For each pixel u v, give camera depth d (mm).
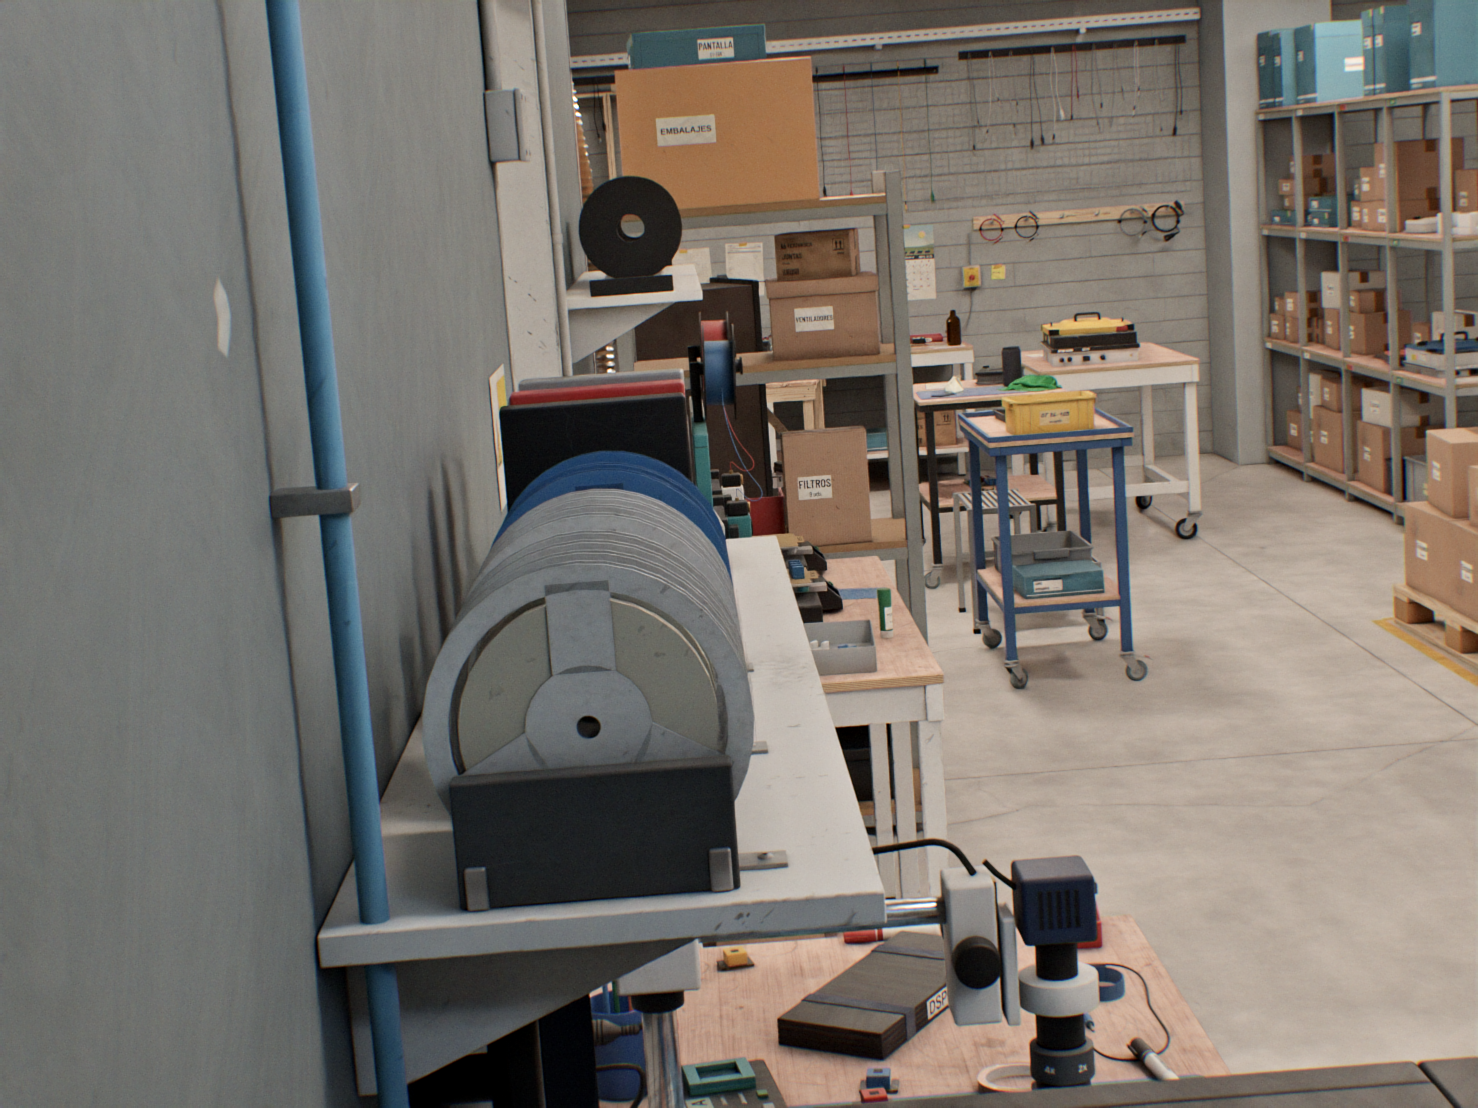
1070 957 2040
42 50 802
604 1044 2307
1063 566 7821
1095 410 8125
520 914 1204
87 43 866
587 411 1828
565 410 1827
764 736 1547
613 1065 2215
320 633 1288
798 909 1200
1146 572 9668
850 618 4763
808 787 1411
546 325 3981
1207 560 9843
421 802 1442
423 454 1853
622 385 1965
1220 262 12707
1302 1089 1157
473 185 2524
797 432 6009
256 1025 1036
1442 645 7842
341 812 1314
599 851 1213
